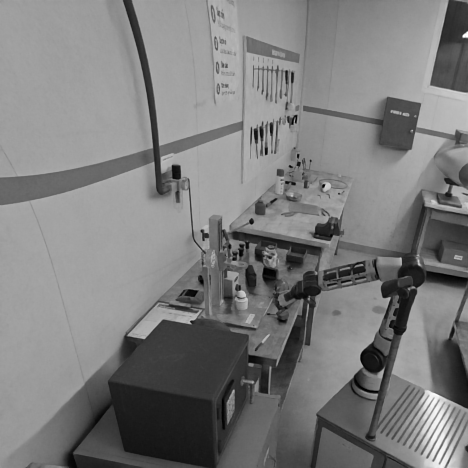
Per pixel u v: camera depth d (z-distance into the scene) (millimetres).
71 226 1262
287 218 3094
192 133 1970
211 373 1322
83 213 1305
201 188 2216
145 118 1553
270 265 2424
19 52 1102
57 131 1174
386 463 1745
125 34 1420
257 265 2432
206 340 1462
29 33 1130
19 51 1103
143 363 1307
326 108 4335
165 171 1784
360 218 4971
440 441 1820
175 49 1701
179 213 2009
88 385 1502
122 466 1371
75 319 1361
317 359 3221
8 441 1184
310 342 3366
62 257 1247
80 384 1451
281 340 1838
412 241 5077
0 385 1120
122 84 1406
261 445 1524
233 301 2024
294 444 2478
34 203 1124
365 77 4142
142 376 1258
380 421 1857
